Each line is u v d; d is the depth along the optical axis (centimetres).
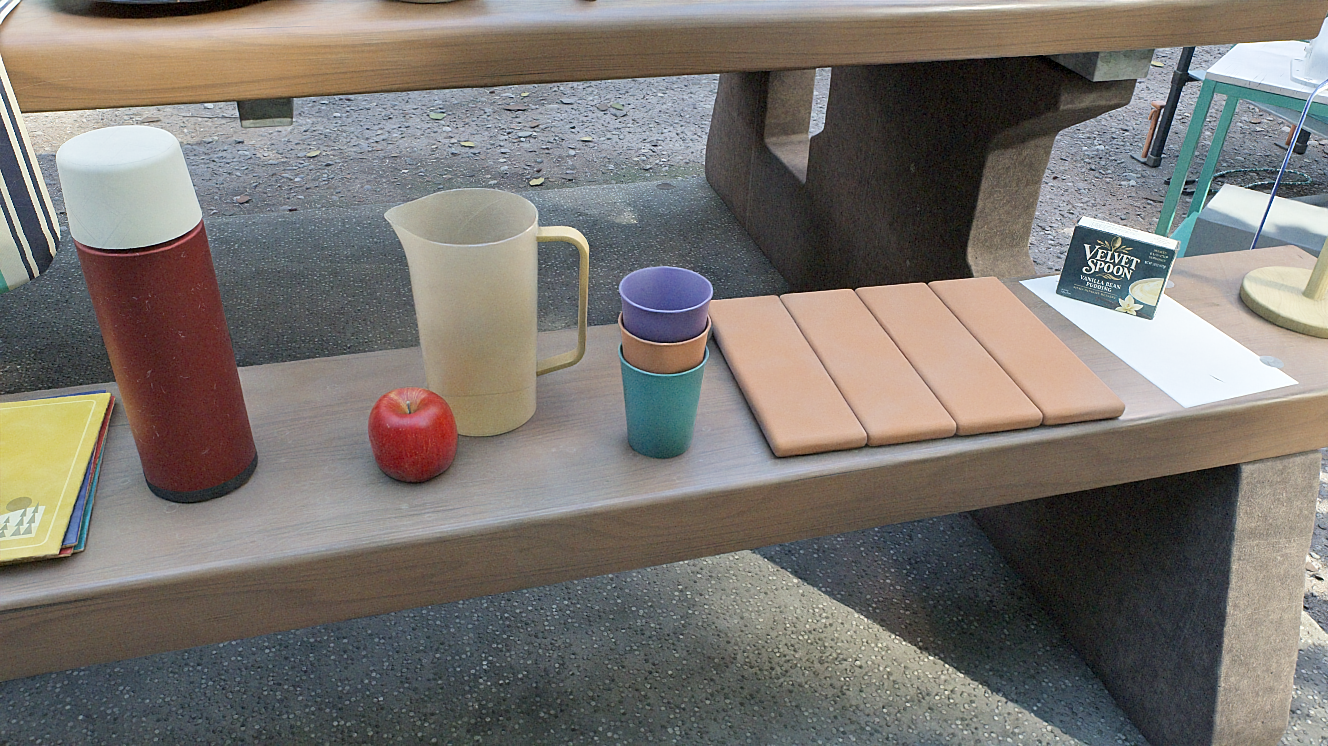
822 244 208.0
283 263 229.0
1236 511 112.9
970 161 153.6
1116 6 120.1
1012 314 115.8
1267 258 133.6
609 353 109.7
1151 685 129.6
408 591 88.6
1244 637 117.7
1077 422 102.2
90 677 134.8
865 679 138.7
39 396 100.0
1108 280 119.5
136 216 74.2
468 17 102.2
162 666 136.6
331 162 298.1
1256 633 118.1
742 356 106.8
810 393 101.6
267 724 129.7
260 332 205.2
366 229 244.1
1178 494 120.9
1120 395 106.4
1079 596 141.4
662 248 241.1
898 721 133.3
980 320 114.5
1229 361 112.5
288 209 271.6
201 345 81.7
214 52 96.4
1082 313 120.1
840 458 96.2
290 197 278.5
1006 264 159.1
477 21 102.2
